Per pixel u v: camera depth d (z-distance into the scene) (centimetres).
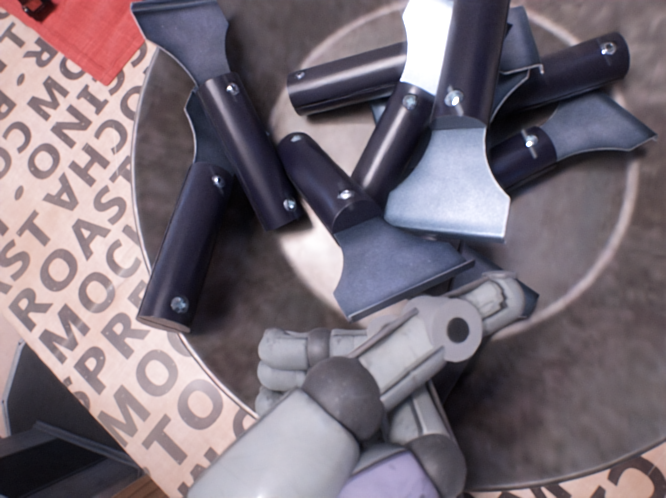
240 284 28.1
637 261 25.6
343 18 32.7
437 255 20.0
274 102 32.8
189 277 23.4
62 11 38.5
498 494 25.8
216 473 9.3
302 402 9.9
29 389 90.6
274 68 32.4
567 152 26.2
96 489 70.7
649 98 27.1
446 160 21.9
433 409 11.5
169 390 30.5
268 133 31.9
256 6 30.8
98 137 35.4
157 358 31.1
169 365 30.9
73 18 38.1
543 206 28.1
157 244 26.9
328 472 9.1
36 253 34.5
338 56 32.7
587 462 20.8
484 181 20.5
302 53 32.8
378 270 19.9
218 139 28.0
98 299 32.8
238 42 30.9
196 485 9.4
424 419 11.1
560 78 25.7
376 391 10.2
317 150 26.9
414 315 11.6
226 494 8.8
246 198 31.0
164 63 29.0
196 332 25.3
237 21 30.6
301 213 28.6
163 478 29.4
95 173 34.9
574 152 26.1
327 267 30.1
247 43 31.2
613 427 21.4
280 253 30.6
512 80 24.5
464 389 25.1
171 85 29.2
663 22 26.0
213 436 29.4
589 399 22.7
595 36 28.7
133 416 30.5
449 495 9.9
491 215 19.9
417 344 11.0
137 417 30.5
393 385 10.4
